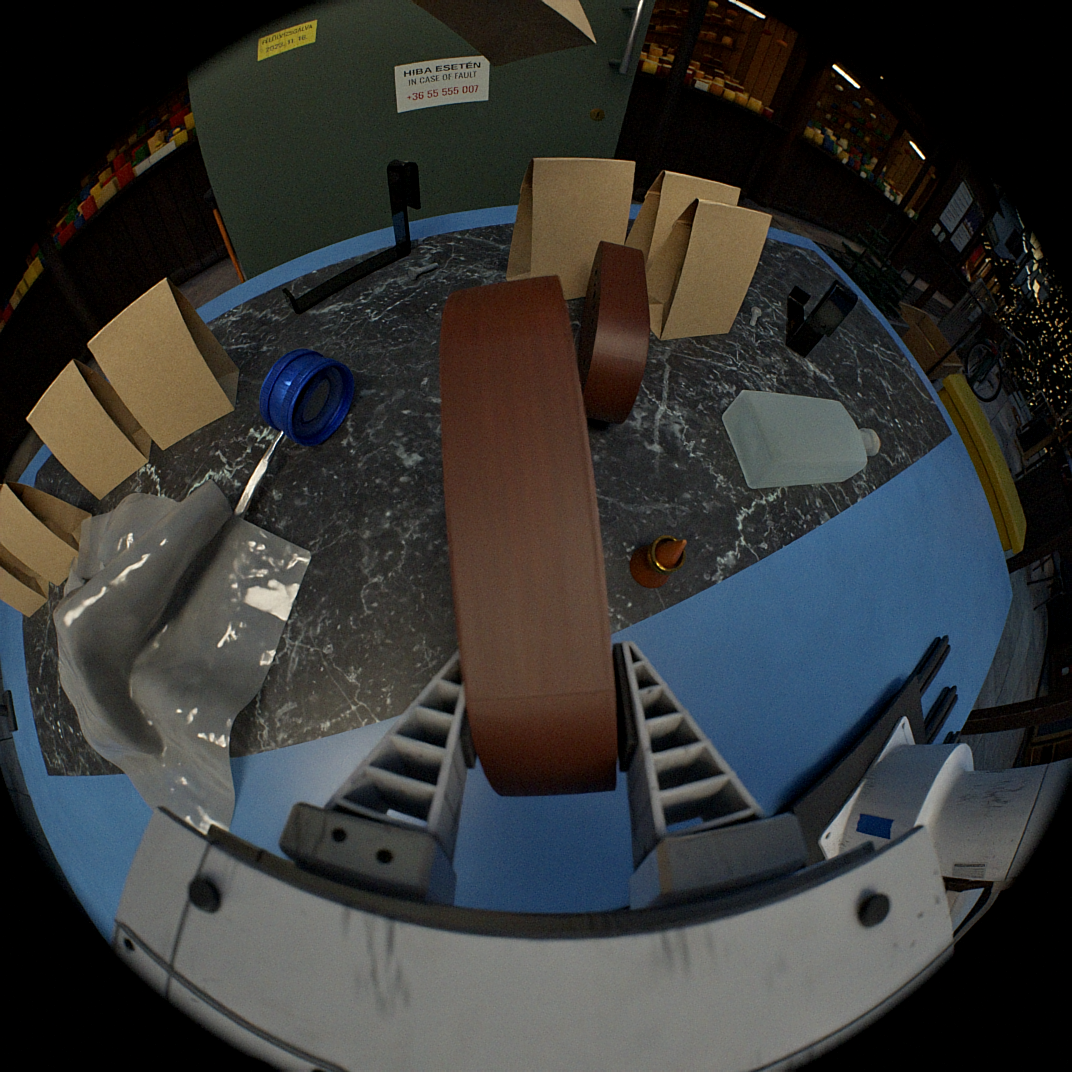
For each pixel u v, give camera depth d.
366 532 0.236
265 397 0.204
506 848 0.188
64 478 0.211
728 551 0.257
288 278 0.313
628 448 0.272
